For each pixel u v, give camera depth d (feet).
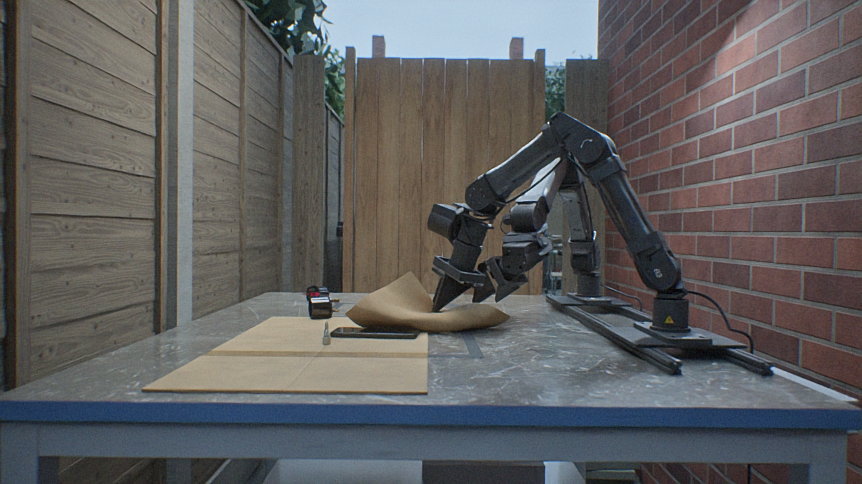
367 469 6.311
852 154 4.020
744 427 2.487
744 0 5.457
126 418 2.466
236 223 7.514
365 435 2.508
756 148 5.221
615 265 9.222
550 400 2.558
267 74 8.780
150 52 5.199
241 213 7.620
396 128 9.796
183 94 5.540
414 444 2.510
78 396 2.526
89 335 4.334
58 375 2.876
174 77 5.427
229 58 7.169
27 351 3.582
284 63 9.774
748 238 5.334
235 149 7.437
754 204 5.242
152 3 5.201
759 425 2.487
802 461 2.525
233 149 7.363
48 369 3.876
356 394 2.612
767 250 5.028
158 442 2.501
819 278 4.346
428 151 9.803
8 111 3.462
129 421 2.466
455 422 2.477
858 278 3.948
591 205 9.789
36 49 3.710
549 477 6.166
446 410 2.476
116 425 2.499
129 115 4.848
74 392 2.586
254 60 8.143
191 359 3.263
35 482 2.500
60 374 2.896
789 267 4.714
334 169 14.809
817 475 2.526
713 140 6.029
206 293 6.537
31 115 3.591
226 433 2.503
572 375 3.011
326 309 4.671
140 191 5.052
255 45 8.196
